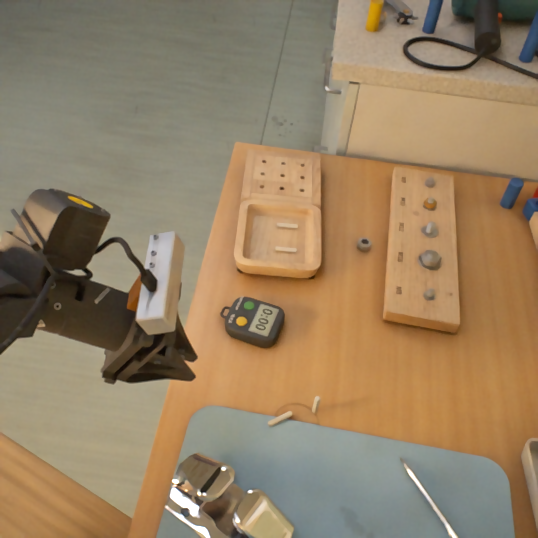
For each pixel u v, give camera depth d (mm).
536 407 762
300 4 3148
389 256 889
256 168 996
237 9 3063
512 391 776
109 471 1429
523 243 962
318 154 1082
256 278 875
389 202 1007
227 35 2876
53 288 528
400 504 665
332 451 701
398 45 1037
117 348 565
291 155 1025
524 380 788
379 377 777
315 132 2397
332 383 766
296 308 843
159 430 708
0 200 2020
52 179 2107
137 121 2368
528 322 854
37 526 707
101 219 526
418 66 994
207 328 810
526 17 1102
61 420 1507
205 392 745
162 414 722
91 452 1457
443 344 818
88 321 542
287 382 763
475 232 972
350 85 1015
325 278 884
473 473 695
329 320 833
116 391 1572
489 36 997
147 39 2801
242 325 793
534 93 981
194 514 635
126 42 2770
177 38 2825
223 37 2860
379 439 715
